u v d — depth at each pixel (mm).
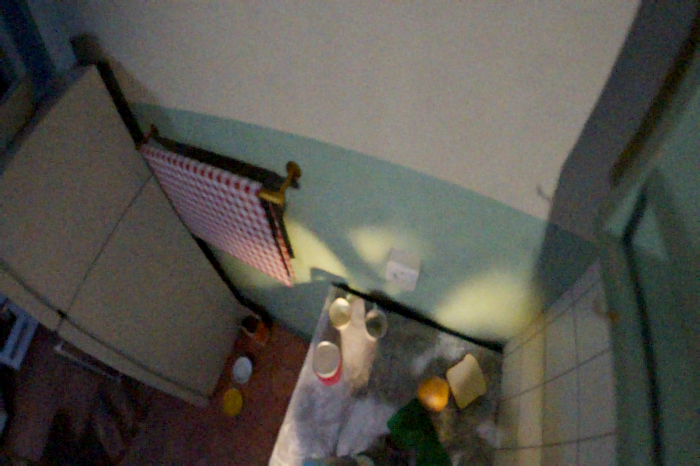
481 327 678
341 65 349
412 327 742
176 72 469
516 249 441
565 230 364
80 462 1022
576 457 289
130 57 482
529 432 445
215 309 1280
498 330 654
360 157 453
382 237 583
